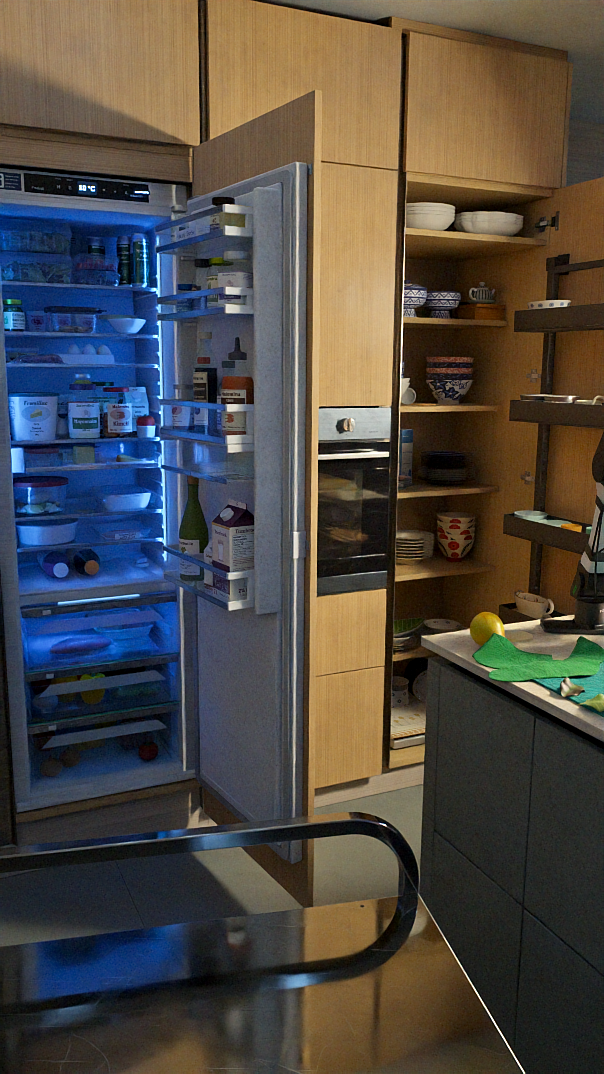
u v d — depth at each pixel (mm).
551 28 2625
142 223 2522
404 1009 1056
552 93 2785
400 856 1275
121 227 2597
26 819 2509
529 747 1556
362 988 1092
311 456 2004
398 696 3425
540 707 1501
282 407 2024
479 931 1744
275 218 1933
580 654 1713
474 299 3114
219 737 2464
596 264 2648
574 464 2874
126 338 2841
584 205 2745
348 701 2878
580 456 2846
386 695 2993
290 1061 976
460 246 2959
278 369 2001
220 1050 991
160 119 2296
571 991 1501
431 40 2578
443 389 3207
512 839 1622
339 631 2814
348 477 2903
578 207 2768
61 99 2188
